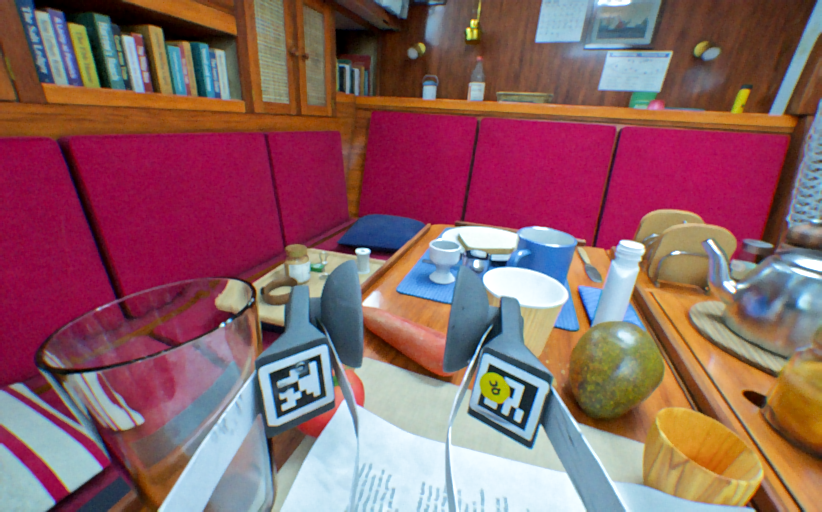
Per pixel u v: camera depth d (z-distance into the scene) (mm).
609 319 360
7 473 414
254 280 1130
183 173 909
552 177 1489
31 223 640
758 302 402
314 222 1490
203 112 1011
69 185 696
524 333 343
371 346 380
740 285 434
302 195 1390
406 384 322
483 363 94
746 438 292
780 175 1289
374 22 1828
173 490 57
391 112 1724
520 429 90
